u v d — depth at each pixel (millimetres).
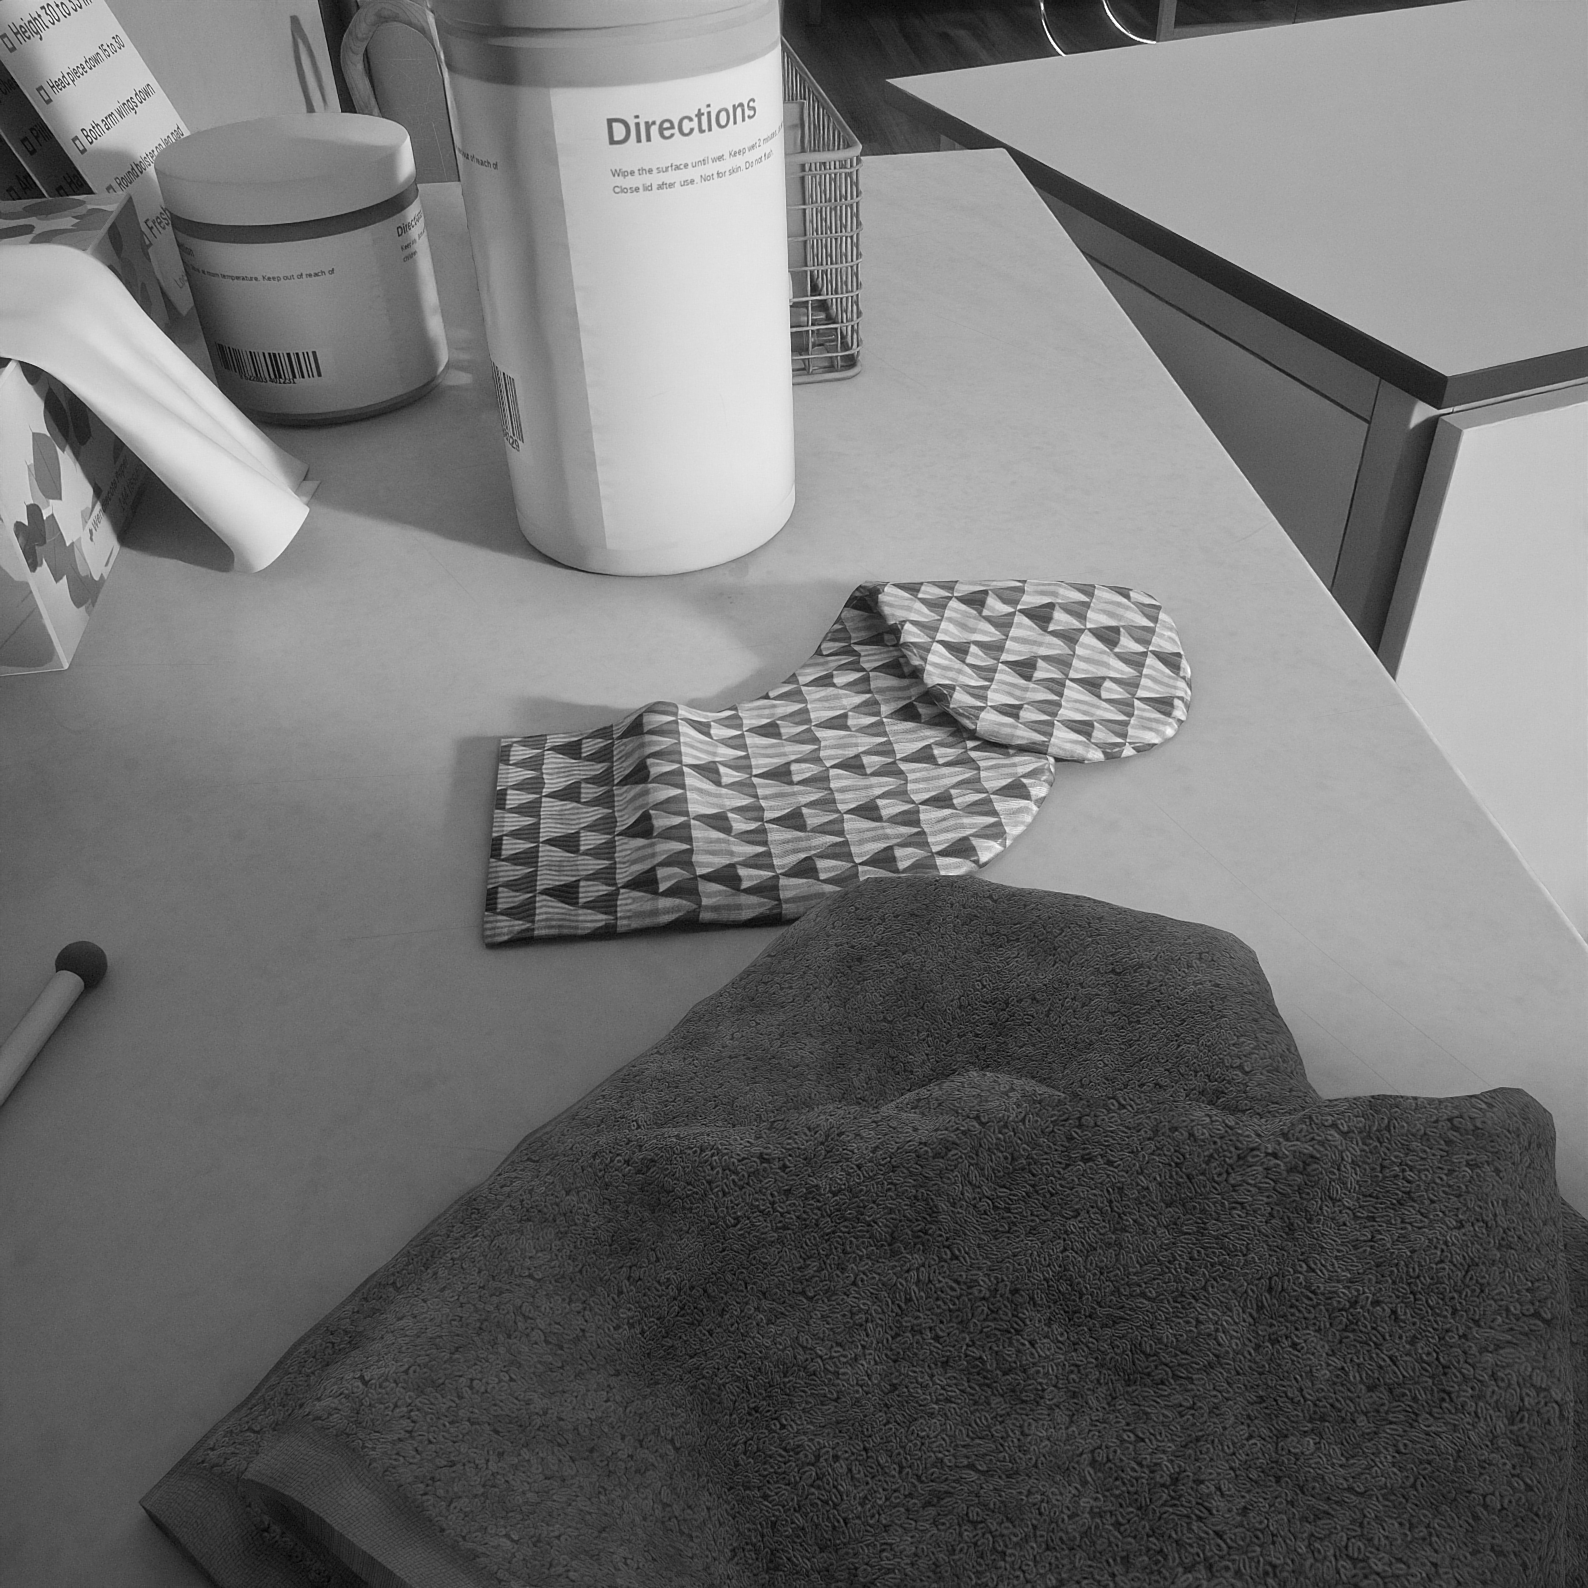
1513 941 362
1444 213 810
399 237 597
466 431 611
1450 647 751
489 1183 306
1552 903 372
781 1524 223
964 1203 227
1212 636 472
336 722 451
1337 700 442
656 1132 258
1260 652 464
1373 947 362
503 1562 205
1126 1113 225
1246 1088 267
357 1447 219
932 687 433
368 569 524
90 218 576
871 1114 240
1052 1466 212
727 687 459
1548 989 349
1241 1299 213
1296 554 510
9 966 373
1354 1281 210
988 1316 223
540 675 468
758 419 494
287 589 515
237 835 410
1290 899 376
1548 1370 204
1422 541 707
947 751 421
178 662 481
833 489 560
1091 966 302
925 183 852
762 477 508
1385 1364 206
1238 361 786
